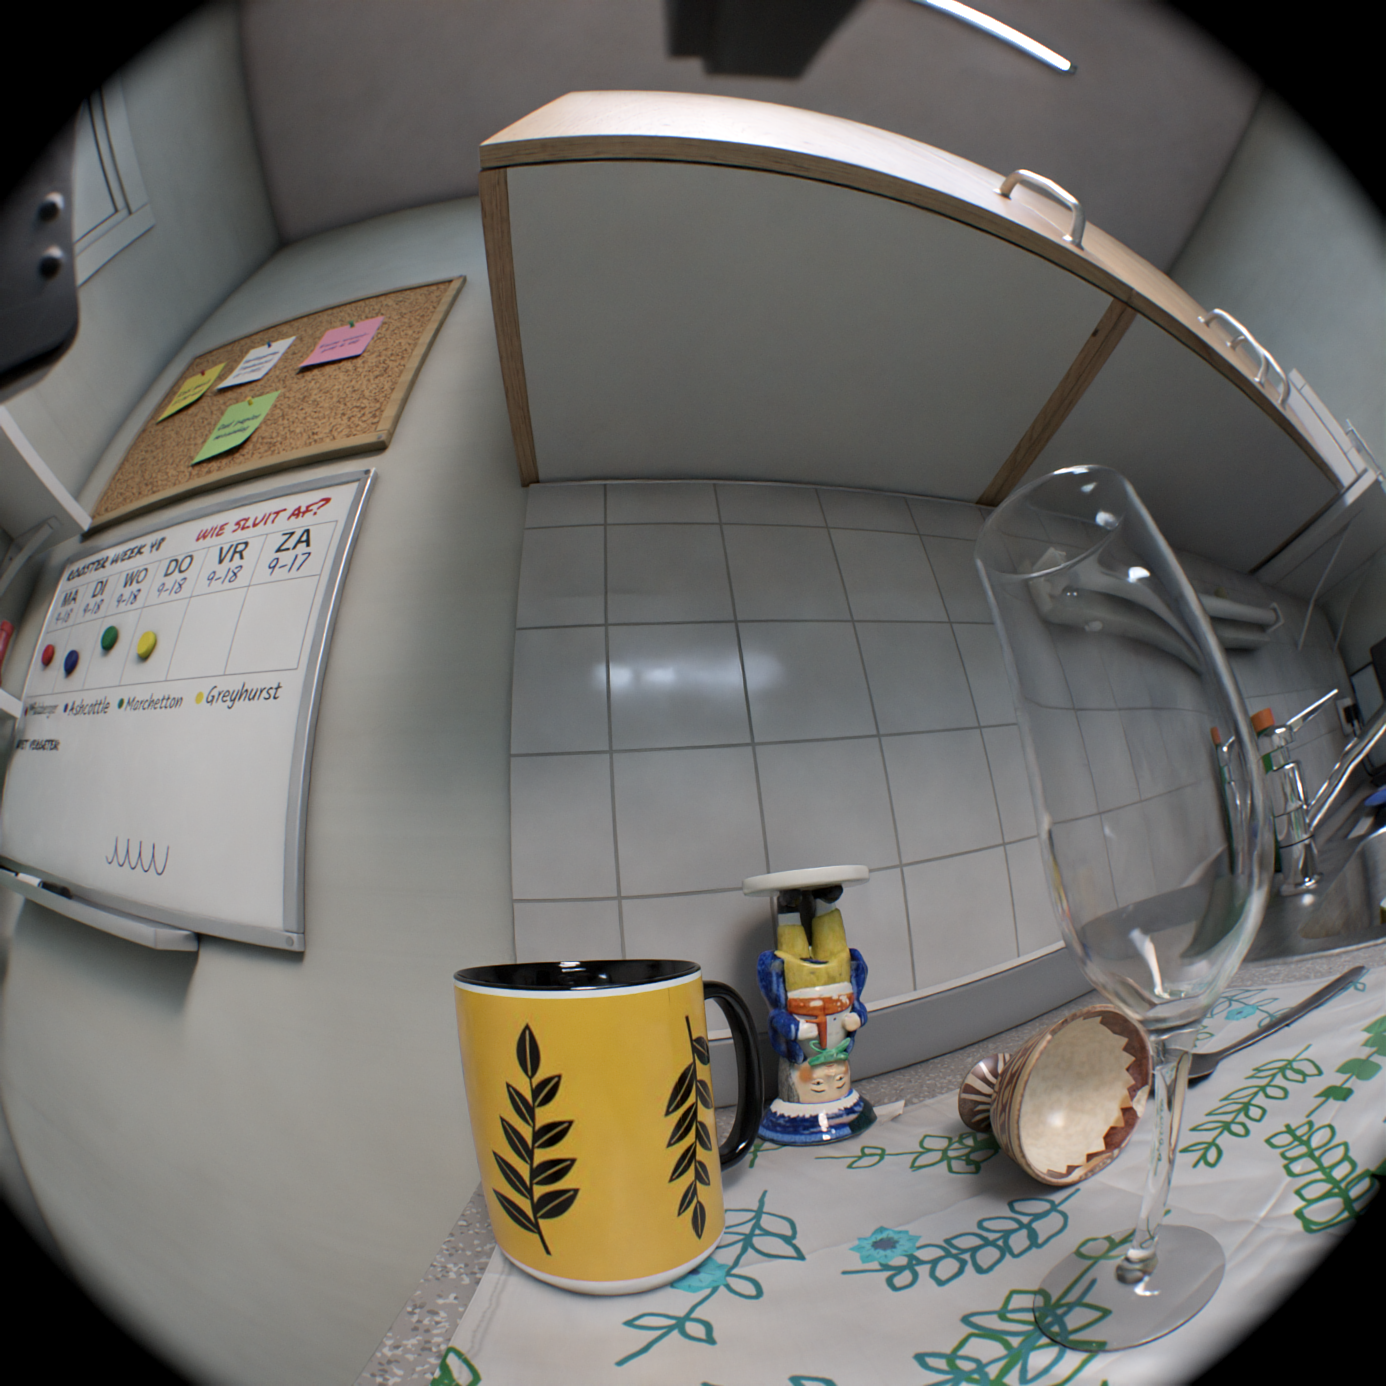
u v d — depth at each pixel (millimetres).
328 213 781
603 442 427
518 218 227
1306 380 536
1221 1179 51
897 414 409
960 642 440
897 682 416
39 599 357
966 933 343
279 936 286
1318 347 432
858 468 475
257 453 458
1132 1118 108
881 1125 210
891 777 385
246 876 300
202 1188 174
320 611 385
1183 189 541
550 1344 64
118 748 312
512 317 299
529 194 212
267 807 323
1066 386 352
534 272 268
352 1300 163
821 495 487
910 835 369
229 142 370
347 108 500
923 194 214
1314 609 670
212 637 368
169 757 321
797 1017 246
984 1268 75
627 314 312
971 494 507
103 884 261
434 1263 96
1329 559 501
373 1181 231
